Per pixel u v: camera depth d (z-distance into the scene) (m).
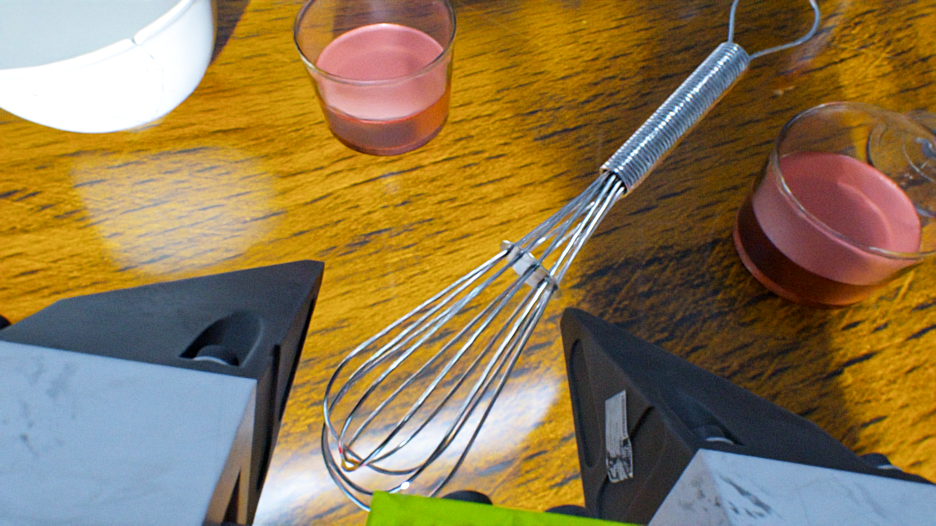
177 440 0.062
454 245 0.311
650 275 0.302
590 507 0.109
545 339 0.285
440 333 0.286
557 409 0.268
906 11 0.404
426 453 0.258
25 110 0.287
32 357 0.067
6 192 0.326
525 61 0.379
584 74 0.374
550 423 0.265
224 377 0.071
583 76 0.373
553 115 0.356
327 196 0.326
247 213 0.320
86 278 0.300
